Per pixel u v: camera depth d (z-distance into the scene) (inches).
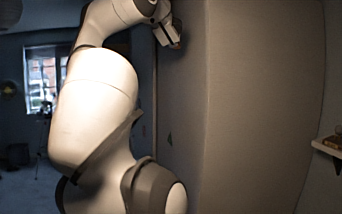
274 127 24.07
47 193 103.63
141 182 8.95
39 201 95.68
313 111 25.77
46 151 148.25
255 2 19.88
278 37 21.48
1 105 134.10
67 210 11.10
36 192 103.45
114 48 65.75
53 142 9.02
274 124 23.96
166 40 22.61
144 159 9.91
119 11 15.59
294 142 25.87
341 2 19.09
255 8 20.03
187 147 30.42
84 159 8.63
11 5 43.84
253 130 23.26
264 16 20.48
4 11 43.08
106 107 9.52
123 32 142.13
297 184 28.72
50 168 132.59
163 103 40.34
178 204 8.93
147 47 44.96
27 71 139.43
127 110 10.41
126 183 8.71
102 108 9.42
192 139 28.66
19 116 138.77
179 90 32.27
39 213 86.23
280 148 25.26
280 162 25.94
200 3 22.99
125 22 16.52
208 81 20.81
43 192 104.19
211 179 23.37
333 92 24.04
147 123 49.35
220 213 25.21
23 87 135.39
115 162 9.53
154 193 8.64
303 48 22.82
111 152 9.36
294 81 23.44
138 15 15.67
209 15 19.15
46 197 99.86
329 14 22.10
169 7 19.77
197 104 26.69
